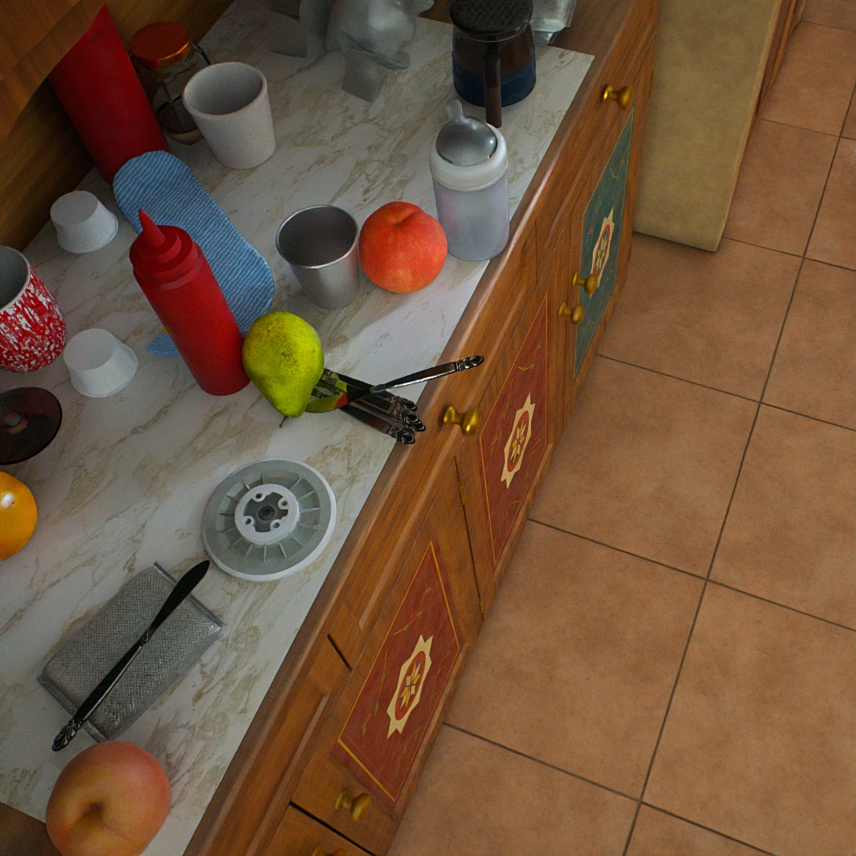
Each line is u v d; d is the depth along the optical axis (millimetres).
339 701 895
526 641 1600
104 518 767
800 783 1466
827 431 1789
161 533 758
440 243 831
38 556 752
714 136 1764
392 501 787
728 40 1584
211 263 898
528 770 1493
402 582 977
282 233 825
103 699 667
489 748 1512
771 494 1725
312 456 789
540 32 1034
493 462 1250
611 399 1845
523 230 920
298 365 775
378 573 903
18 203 899
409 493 919
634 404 1837
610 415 1826
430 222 828
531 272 1097
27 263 790
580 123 1008
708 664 1568
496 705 1547
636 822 1446
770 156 2170
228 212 938
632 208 1671
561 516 1719
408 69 1040
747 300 1958
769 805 1451
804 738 1500
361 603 881
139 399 826
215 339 757
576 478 1758
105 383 820
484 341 1011
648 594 1635
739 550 1671
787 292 1965
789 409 1817
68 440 807
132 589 710
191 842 638
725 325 1927
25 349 808
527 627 1613
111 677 673
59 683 679
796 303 1948
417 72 1037
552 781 1483
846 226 2051
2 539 708
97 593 733
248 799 755
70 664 683
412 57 1050
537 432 1494
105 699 670
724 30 1571
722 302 1958
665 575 1652
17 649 712
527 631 1609
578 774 1486
